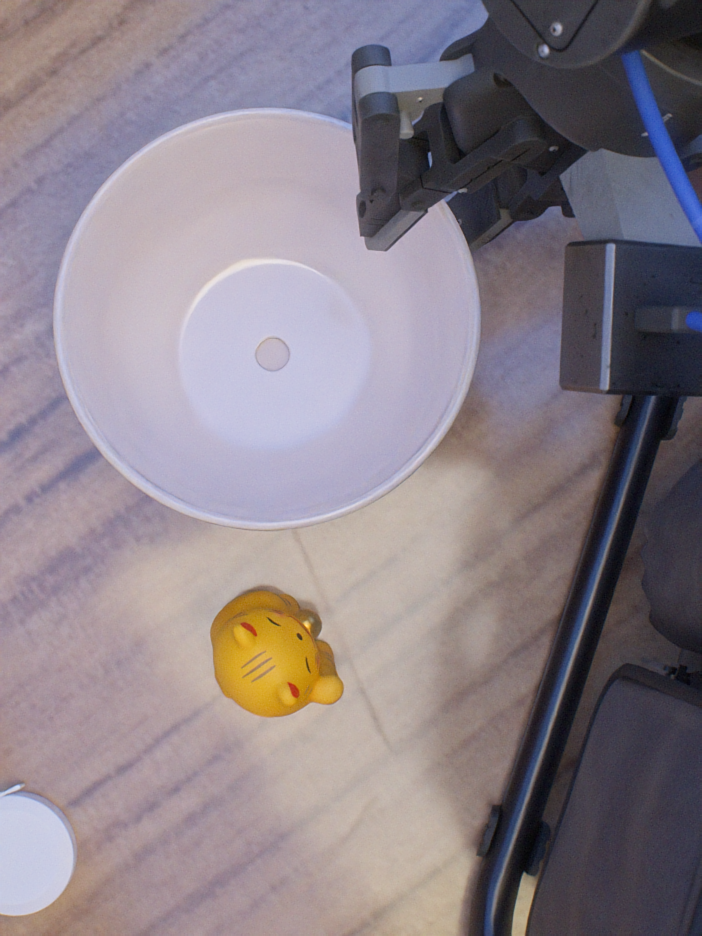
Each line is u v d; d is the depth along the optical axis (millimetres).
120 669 581
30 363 603
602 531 571
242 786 573
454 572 588
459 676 581
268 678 504
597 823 429
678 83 352
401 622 584
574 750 575
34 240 612
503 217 485
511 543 590
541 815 555
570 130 382
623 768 435
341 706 579
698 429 597
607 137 379
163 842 569
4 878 555
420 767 574
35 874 555
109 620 585
